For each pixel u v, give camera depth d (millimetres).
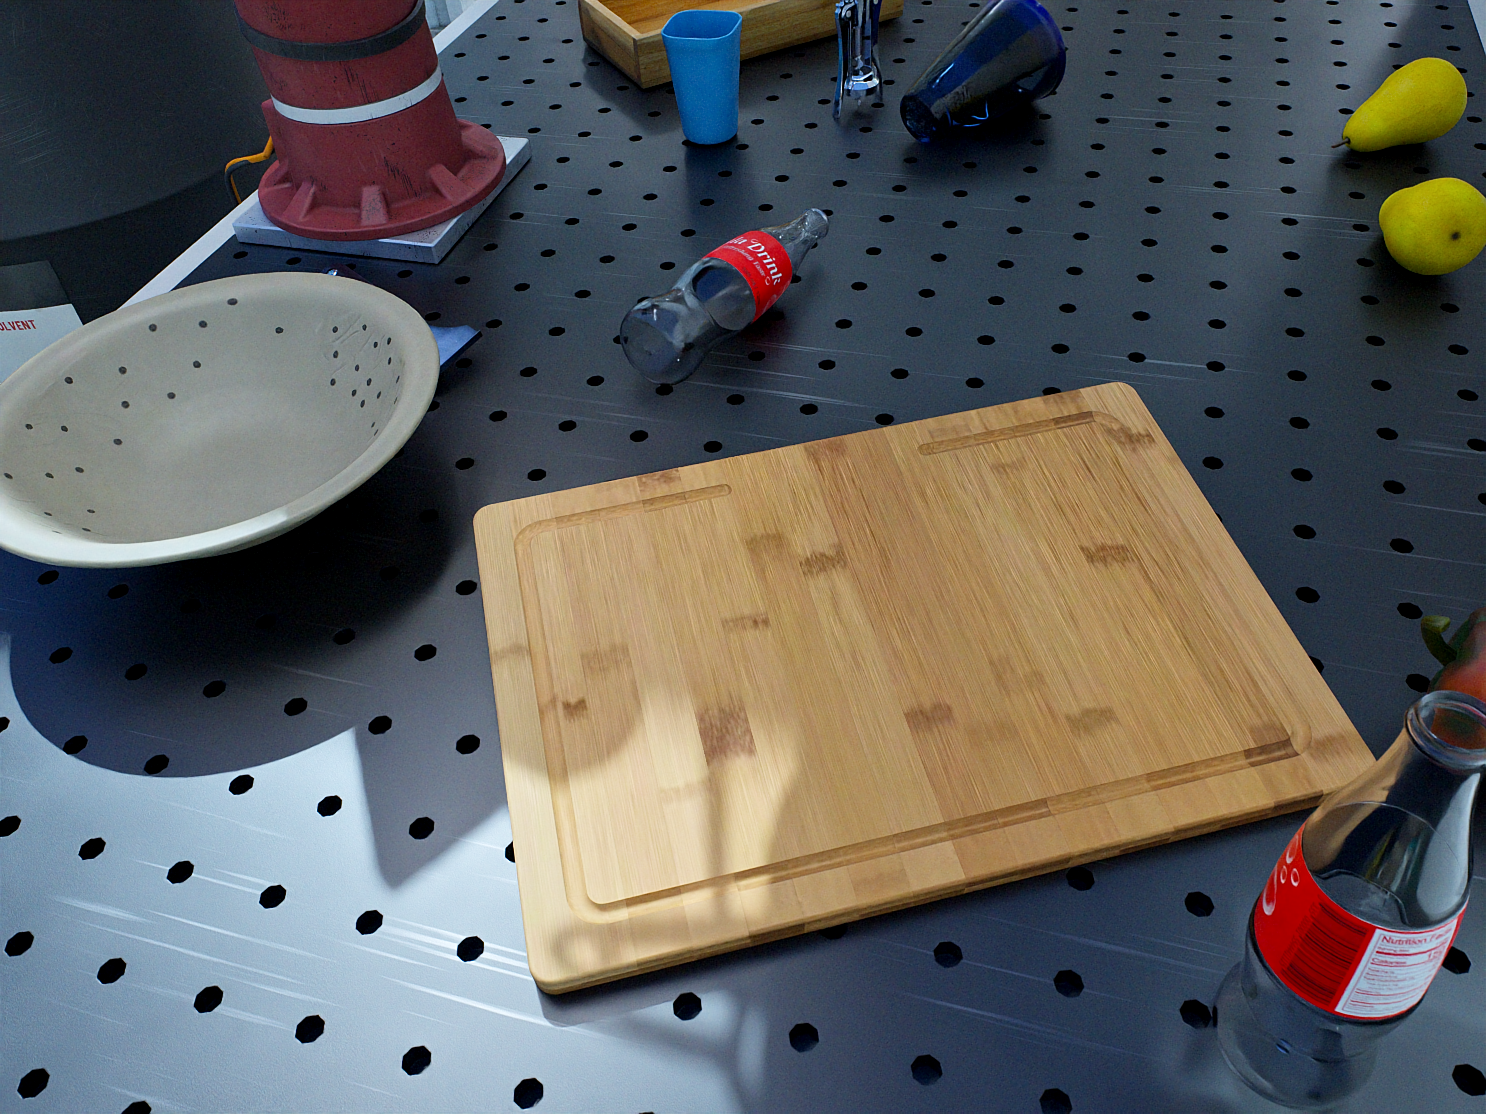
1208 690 582
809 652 603
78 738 633
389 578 716
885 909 527
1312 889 383
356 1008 514
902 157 1038
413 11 911
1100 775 555
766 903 521
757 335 858
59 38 1233
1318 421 753
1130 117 1067
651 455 769
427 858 565
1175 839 545
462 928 538
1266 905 415
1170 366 803
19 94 1244
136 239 1387
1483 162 972
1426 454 725
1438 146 996
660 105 1143
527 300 910
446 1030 505
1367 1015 398
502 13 1340
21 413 720
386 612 682
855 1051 488
